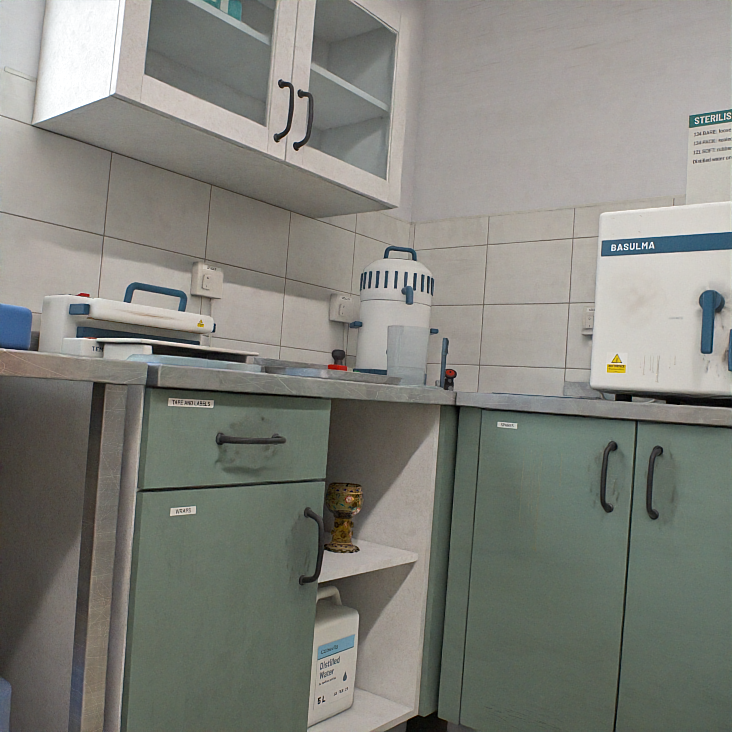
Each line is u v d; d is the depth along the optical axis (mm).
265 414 1311
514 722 1625
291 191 1971
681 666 1417
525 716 1610
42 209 1596
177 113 1476
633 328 1543
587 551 1554
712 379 1438
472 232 2497
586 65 2280
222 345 2006
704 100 2049
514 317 2375
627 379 1544
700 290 1464
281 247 2166
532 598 1623
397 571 1805
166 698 1161
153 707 1142
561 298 2279
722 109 2017
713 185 2014
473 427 1751
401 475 1819
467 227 2510
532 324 2334
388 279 2101
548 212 2327
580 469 1577
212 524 1225
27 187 1568
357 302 2444
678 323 1486
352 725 1634
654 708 1442
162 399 1140
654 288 1522
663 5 2139
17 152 1547
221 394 1232
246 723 1298
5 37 1514
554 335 2285
